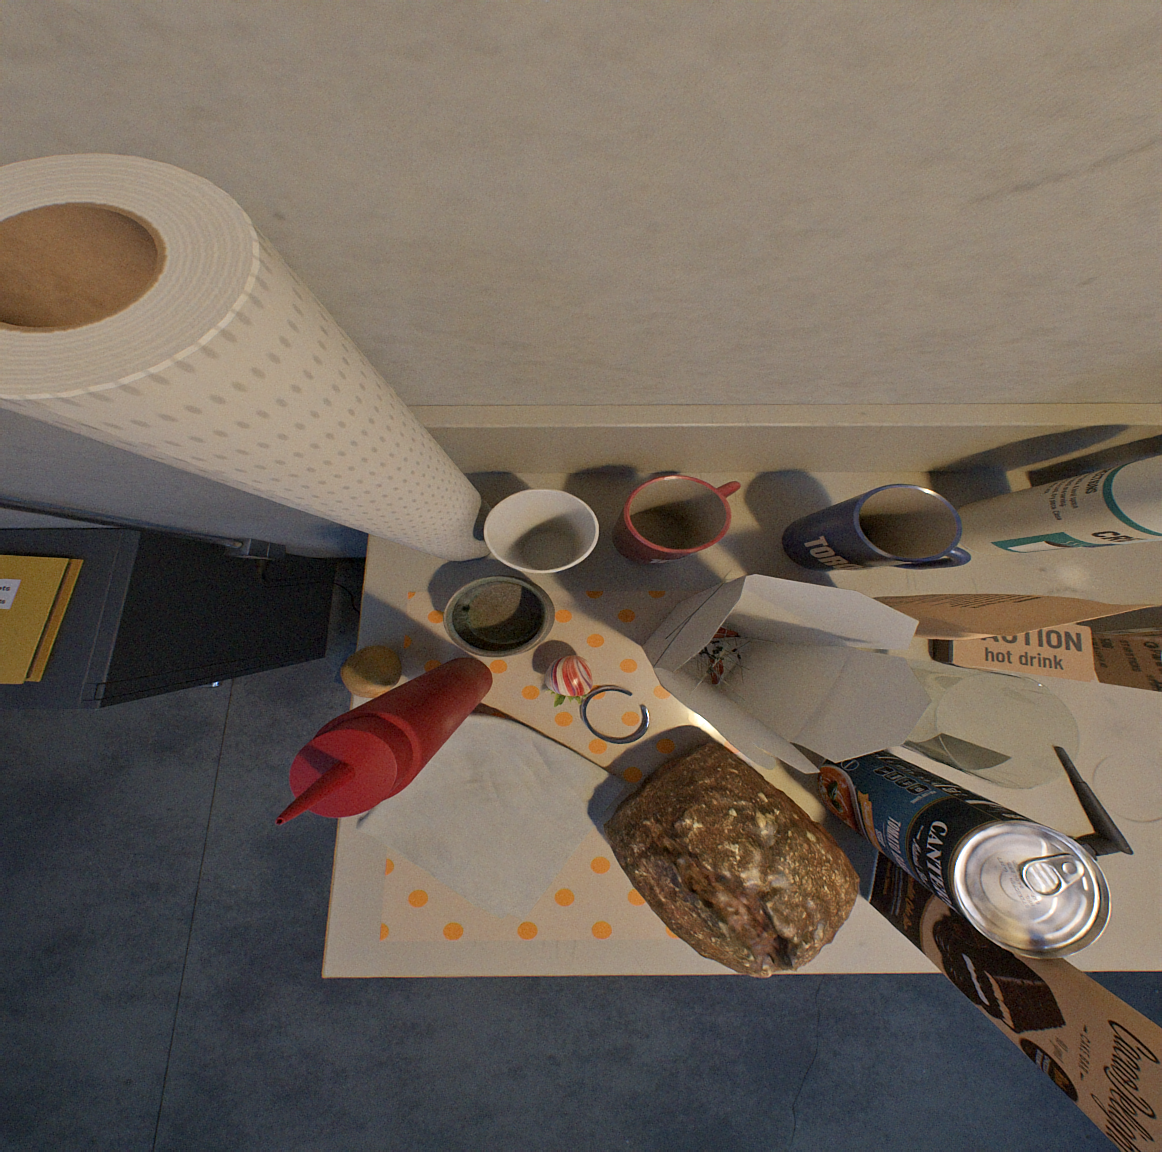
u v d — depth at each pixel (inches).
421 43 3.76
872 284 6.64
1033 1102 38.00
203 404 3.18
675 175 4.93
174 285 2.90
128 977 40.00
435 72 3.96
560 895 11.41
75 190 3.09
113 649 25.15
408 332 7.76
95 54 3.82
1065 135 4.53
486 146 4.61
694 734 12.36
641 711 12.50
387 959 11.11
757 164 4.81
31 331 2.81
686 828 9.42
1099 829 11.71
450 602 11.00
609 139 4.54
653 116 4.33
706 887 8.95
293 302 3.34
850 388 9.89
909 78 4.02
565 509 10.73
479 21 3.62
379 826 11.61
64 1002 39.53
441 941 11.20
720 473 14.34
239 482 4.62
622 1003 39.62
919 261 6.20
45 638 25.08
